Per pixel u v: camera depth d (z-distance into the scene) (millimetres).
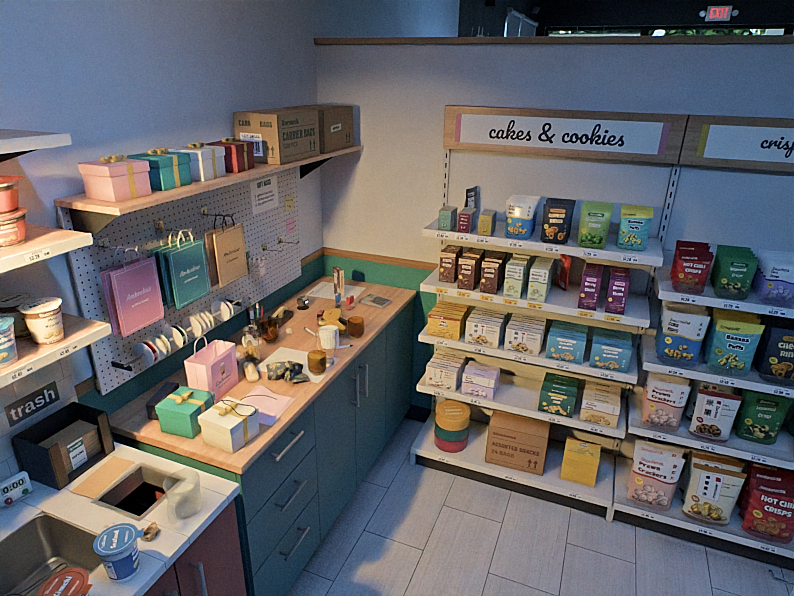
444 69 2595
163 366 2145
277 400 2005
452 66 2576
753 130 2138
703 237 2373
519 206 2352
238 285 2448
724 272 2134
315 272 3181
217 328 2420
